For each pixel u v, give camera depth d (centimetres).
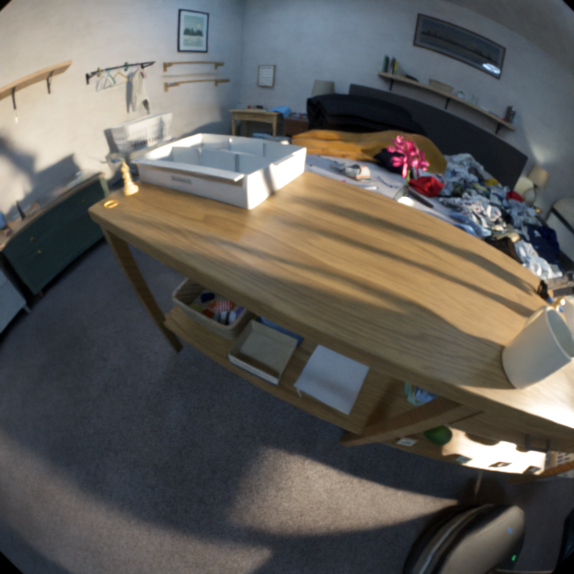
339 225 38.7
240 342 71.0
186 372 88.2
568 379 17.4
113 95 110.7
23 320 84.8
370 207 45.1
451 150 170.3
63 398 65.4
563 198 109.9
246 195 37.7
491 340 24.0
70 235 108.0
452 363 21.8
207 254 31.0
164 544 36.5
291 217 39.1
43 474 35.6
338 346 24.9
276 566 36.9
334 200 45.4
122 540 31.4
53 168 98.1
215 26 138.4
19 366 65.3
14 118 46.4
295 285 28.4
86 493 40.4
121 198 42.4
